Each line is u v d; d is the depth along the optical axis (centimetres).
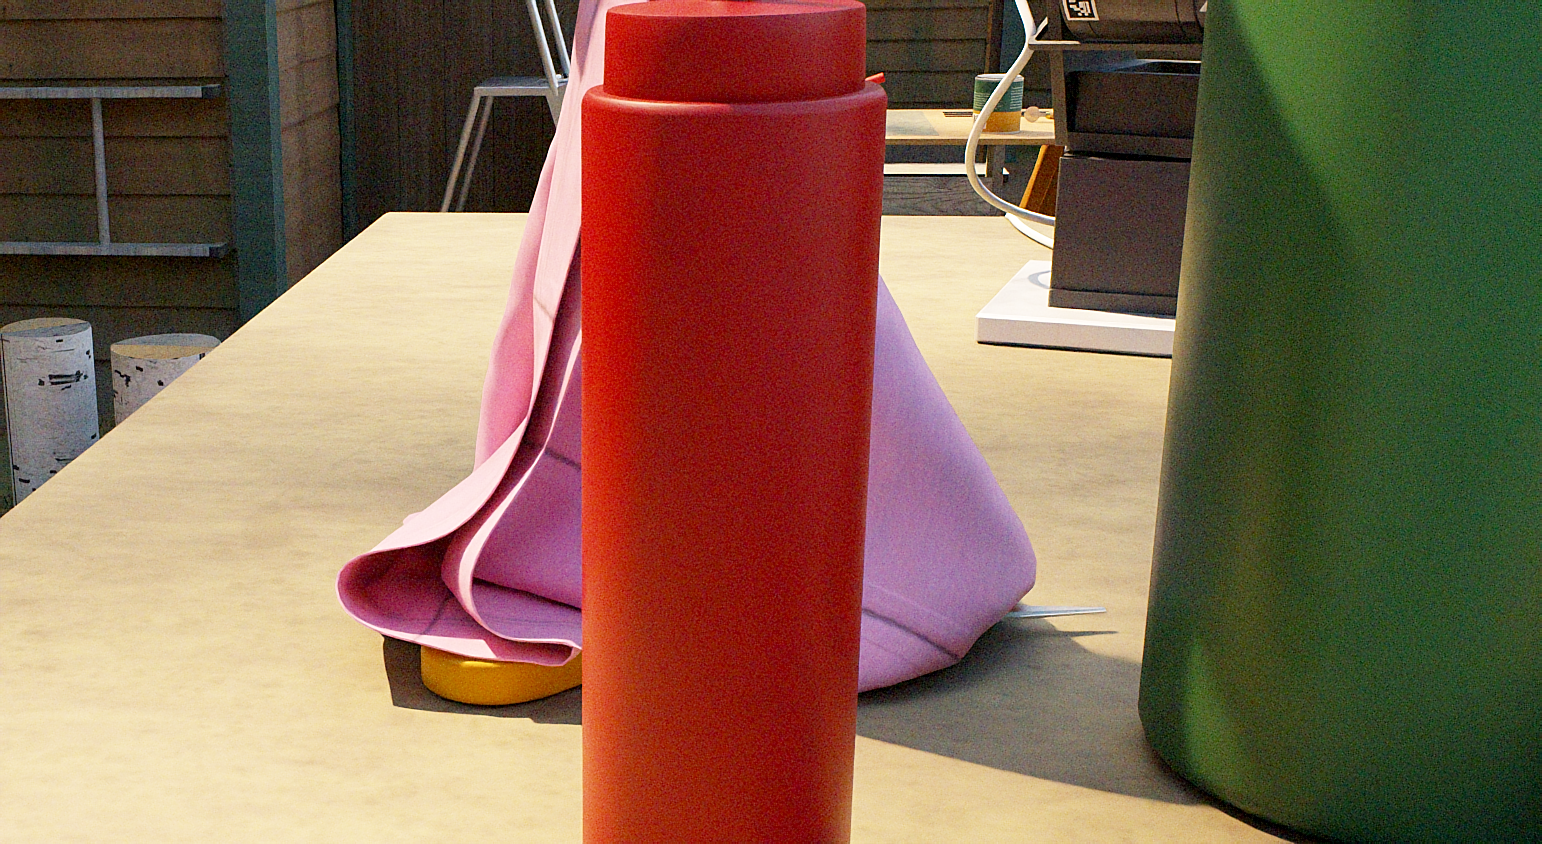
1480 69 35.0
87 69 464.3
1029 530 60.7
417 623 50.6
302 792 44.2
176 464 70.3
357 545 61.0
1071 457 68.3
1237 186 39.2
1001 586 49.5
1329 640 39.1
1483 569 37.3
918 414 49.4
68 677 51.2
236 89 456.9
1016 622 53.2
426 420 75.4
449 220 121.8
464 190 518.2
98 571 59.2
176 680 50.8
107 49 462.2
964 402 75.9
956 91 880.0
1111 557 58.1
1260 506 39.7
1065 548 59.0
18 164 475.5
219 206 468.4
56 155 473.0
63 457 403.6
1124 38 82.2
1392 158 36.2
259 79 455.0
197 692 50.0
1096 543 59.4
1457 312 36.2
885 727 46.8
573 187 48.8
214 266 473.2
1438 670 38.1
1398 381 37.1
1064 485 65.1
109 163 470.7
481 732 47.1
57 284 482.6
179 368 380.1
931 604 48.6
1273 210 38.3
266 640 53.3
